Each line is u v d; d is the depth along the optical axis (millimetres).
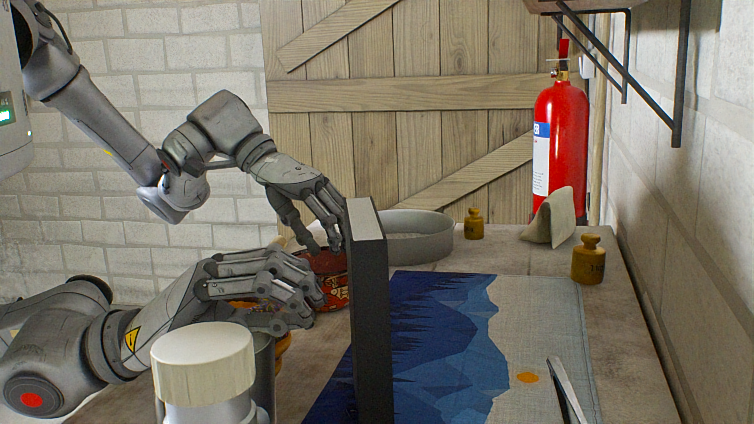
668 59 817
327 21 2371
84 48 2704
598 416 669
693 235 682
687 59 714
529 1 783
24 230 3008
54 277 3035
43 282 3056
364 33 2368
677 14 770
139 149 1173
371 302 566
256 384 627
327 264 1017
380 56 2375
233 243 2767
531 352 811
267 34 2453
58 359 562
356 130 2466
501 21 2248
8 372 561
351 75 2418
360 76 2411
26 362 557
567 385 617
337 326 914
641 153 1029
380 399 590
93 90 1110
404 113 2407
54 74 1048
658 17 905
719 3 600
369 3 2320
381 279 562
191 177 1004
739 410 509
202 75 2612
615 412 676
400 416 684
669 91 829
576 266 1026
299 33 2424
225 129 943
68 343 569
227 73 2584
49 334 582
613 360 786
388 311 570
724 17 574
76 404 585
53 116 2820
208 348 425
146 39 2630
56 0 2679
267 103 2522
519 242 1254
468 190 2406
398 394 727
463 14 2272
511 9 2231
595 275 1017
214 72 2599
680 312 723
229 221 2746
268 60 2478
